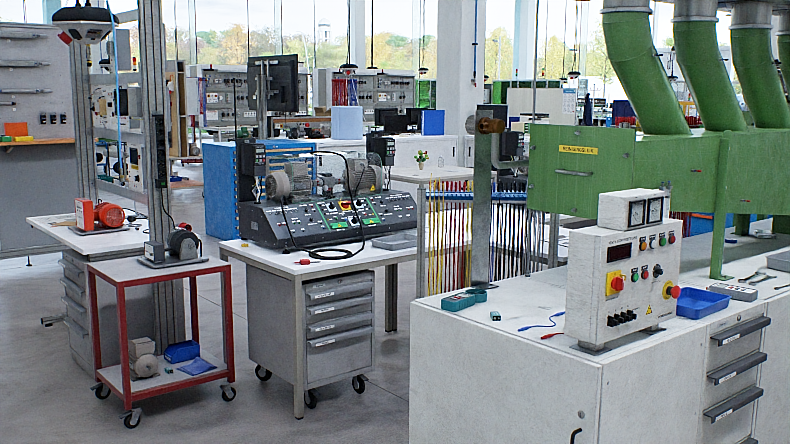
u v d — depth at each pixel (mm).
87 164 4949
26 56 6343
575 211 2533
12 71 6290
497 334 2232
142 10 3792
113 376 3642
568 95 15954
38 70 6419
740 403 2469
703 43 2806
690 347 2253
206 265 3620
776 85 3204
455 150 9413
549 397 2097
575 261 2012
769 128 3342
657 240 2111
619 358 2008
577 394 2018
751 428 2632
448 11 9301
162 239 4045
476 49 9389
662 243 2119
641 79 2603
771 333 2619
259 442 3334
